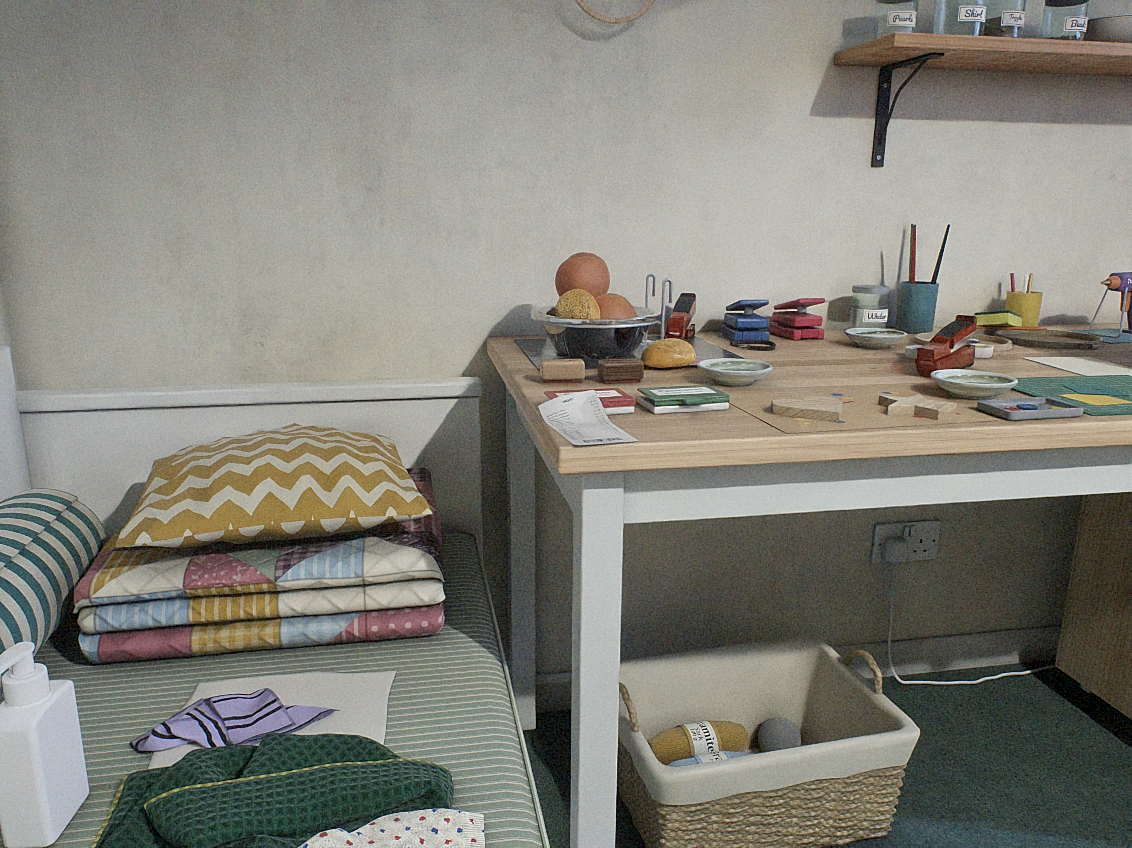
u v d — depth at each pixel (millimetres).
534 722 1605
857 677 1419
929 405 931
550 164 1429
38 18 1244
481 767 818
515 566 1520
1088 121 1589
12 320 1336
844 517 1701
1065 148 1593
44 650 1025
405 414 1376
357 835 710
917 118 1526
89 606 976
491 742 856
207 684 952
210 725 854
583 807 955
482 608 1147
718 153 1476
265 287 1393
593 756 941
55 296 1339
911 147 1538
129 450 1310
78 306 1349
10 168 1285
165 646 987
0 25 1238
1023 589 1826
